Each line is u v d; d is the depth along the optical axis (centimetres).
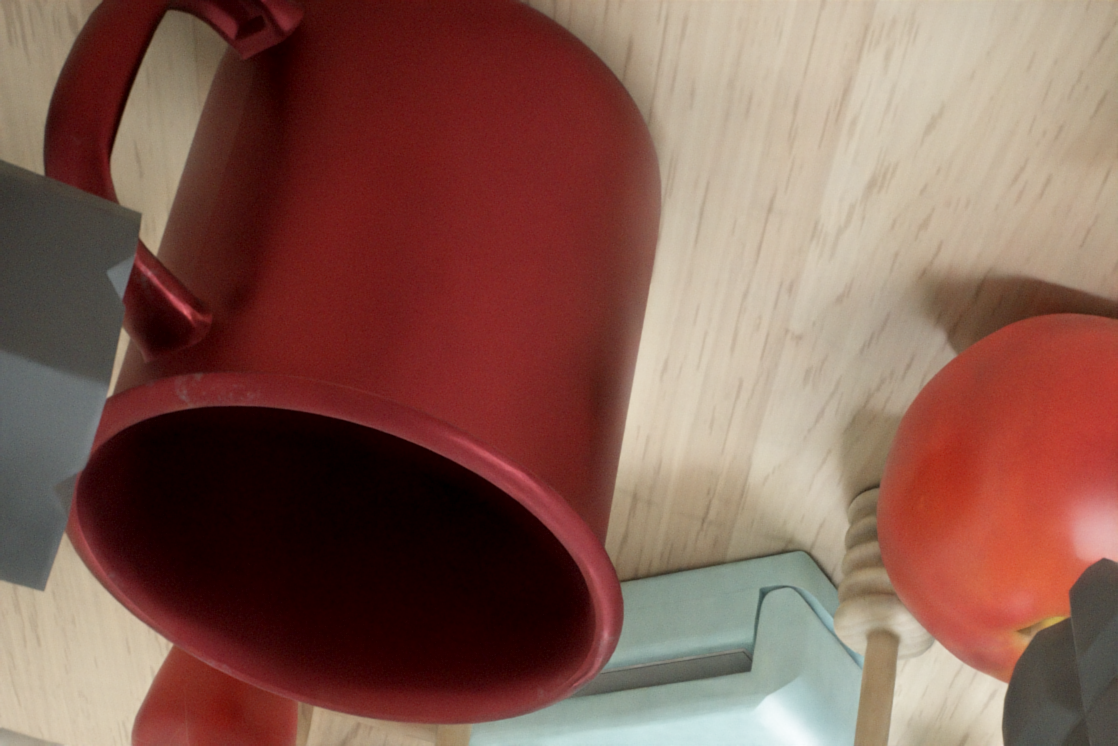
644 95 37.9
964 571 37.7
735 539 48.4
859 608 44.8
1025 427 37.0
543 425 34.0
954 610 38.4
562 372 34.6
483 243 34.1
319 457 40.7
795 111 37.6
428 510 40.7
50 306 13.9
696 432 45.5
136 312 33.1
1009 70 36.0
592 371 35.3
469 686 38.9
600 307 35.7
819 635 48.1
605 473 35.7
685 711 47.8
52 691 60.1
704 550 49.0
